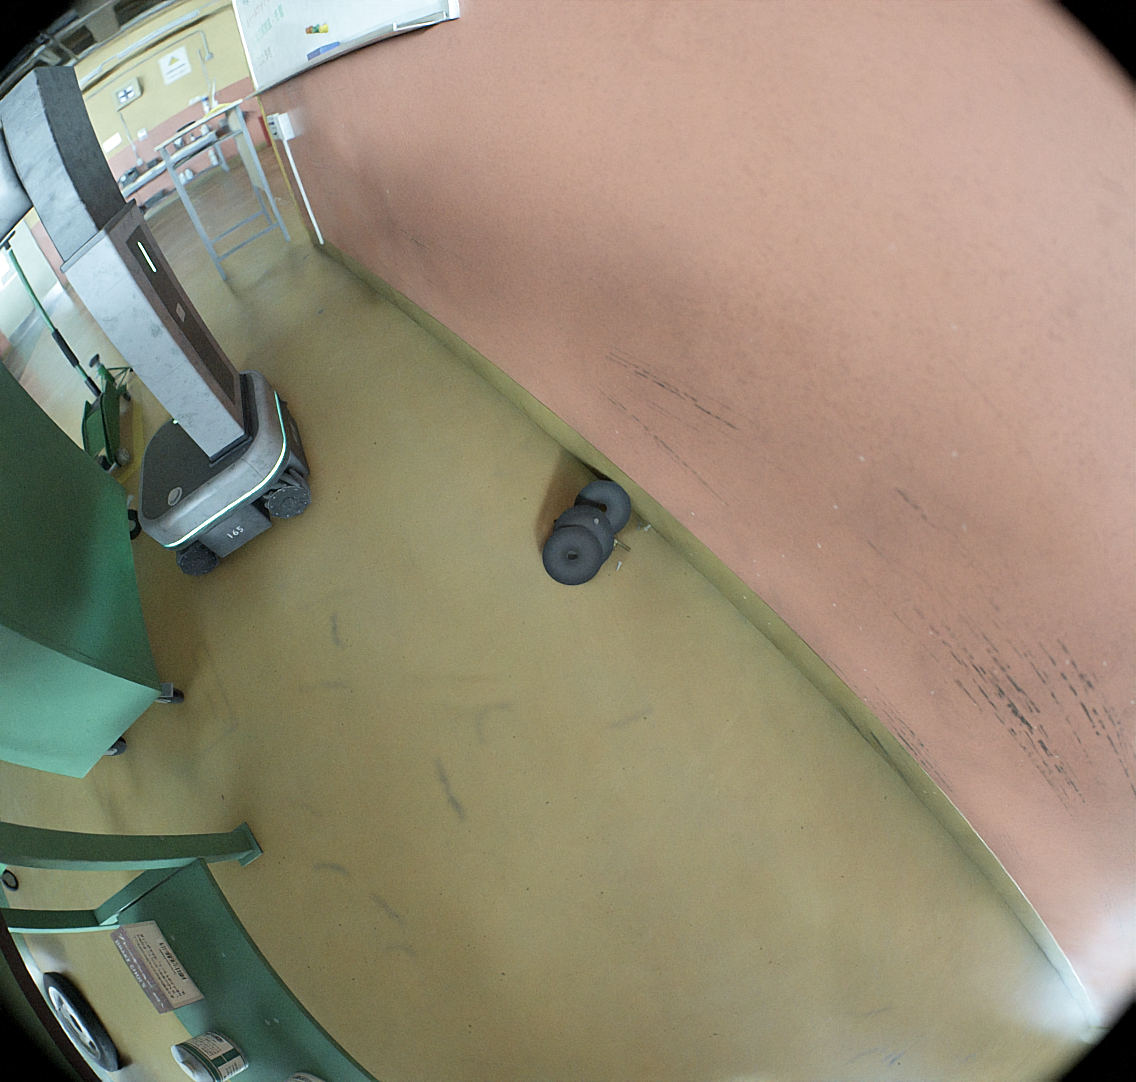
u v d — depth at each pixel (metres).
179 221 2.921
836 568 0.582
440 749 0.793
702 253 0.434
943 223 0.209
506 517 1.012
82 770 0.574
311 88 0.723
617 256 0.537
